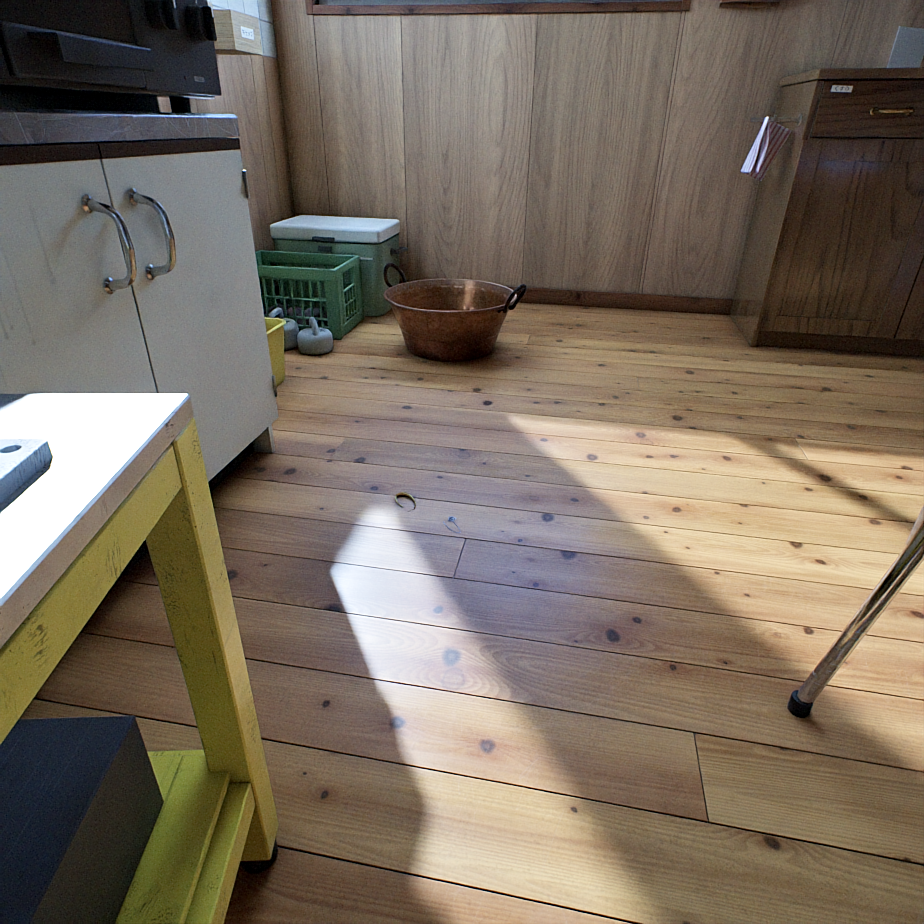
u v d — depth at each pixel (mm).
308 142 2317
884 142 1672
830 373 1791
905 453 1360
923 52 1783
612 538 1065
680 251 2254
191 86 899
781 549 1046
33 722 438
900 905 575
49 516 271
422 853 605
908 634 877
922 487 1233
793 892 582
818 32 1902
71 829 374
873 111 1650
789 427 1468
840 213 1772
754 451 1357
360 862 598
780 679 801
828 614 909
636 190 2189
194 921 433
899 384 1721
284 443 1357
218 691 472
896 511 1155
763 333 1989
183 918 425
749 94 2003
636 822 635
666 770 686
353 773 677
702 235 2216
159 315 889
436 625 876
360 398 1582
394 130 2244
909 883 591
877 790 672
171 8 800
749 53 1955
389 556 1012
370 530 1075
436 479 1231
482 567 990
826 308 1894
